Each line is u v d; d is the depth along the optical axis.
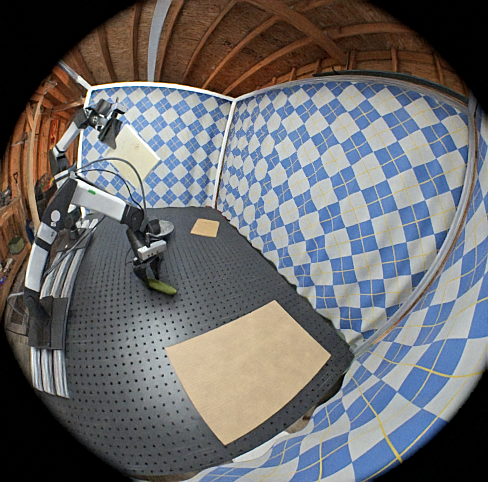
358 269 0.438
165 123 0.763
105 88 0.351
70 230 0.417
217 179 1.178
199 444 0.133
